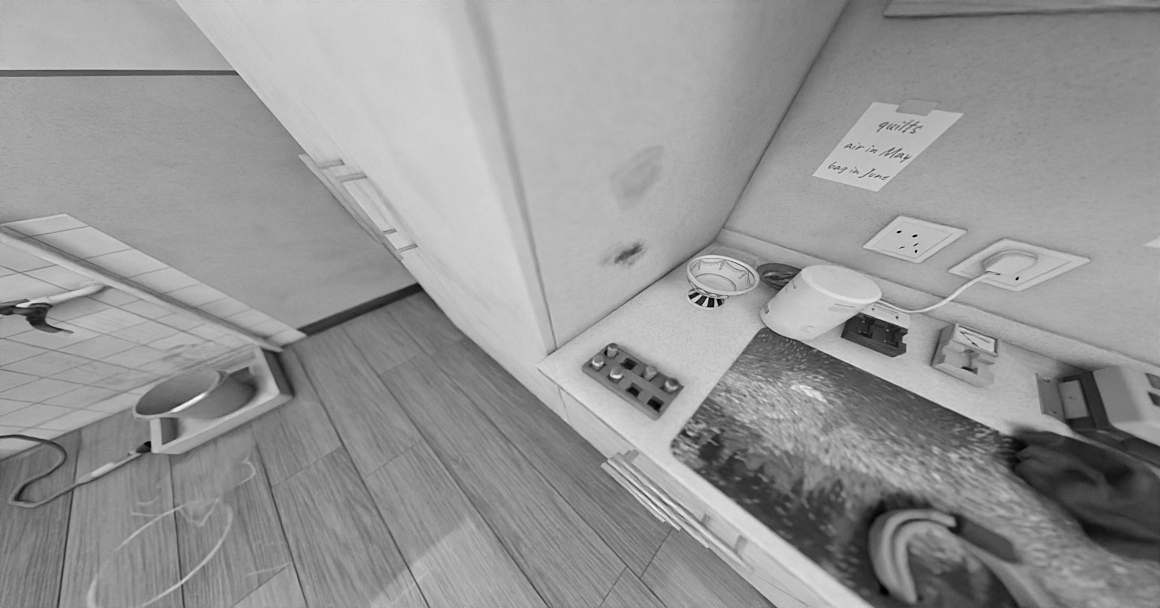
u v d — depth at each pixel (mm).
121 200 764
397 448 978
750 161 485
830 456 315
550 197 212
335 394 1123
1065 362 429
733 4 214
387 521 826
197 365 1120
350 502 858
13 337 784
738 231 641
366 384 1160
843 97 401
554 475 929
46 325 719
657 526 836
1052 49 287
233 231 949
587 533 818
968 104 339
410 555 772
